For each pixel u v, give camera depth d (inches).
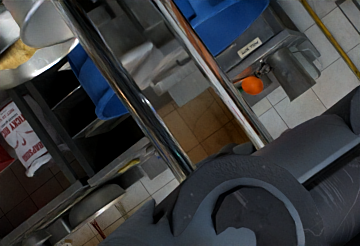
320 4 119.72
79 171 138.10
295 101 122.99
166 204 3.45
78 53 70.20
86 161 111.15
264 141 9.94
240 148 9.88
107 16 10.00
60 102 111.81
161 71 9.95
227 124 9.90
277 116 124.31
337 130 3.95
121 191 125.84
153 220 3.34
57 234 132.27
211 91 9.94
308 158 3.77
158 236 3.21
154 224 3.33
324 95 121.28
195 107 9.92
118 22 9.99
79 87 110.60
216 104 9.92
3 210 144.74
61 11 10.16
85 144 114.70
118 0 10.02
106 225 137.58
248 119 9.96
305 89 103.50
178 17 10.09
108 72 10.05
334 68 120.21
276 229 3.35
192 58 9.97
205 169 3.40
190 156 9.87
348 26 118.68
